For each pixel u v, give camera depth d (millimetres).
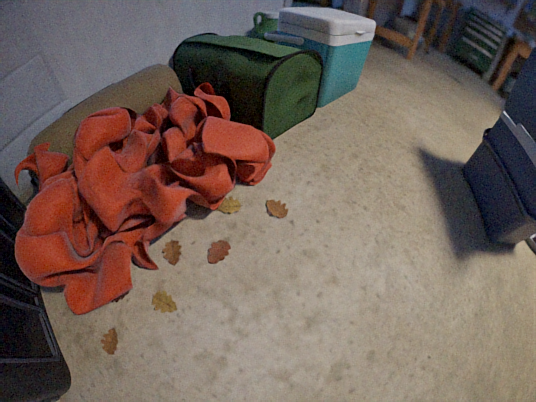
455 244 440
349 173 570
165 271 414
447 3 1442
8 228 321
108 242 353
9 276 252
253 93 504
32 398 122
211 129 429
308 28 544
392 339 330
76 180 353
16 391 98
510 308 303
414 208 506
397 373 287
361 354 320
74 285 300
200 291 394
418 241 451
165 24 591
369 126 703
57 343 283
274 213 492
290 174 563
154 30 580
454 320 329
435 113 824
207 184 413
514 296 319
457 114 864
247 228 475
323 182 550
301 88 584
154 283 398
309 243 455
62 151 455
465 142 711
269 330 355
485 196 462
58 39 351
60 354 265
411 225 477
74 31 376
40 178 385
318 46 563
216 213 495
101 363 287
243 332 353
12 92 319
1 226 294
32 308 272
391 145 649
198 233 466
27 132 437
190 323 358
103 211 322
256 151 445
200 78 637
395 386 271
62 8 290
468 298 352
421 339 320
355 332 346
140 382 280
